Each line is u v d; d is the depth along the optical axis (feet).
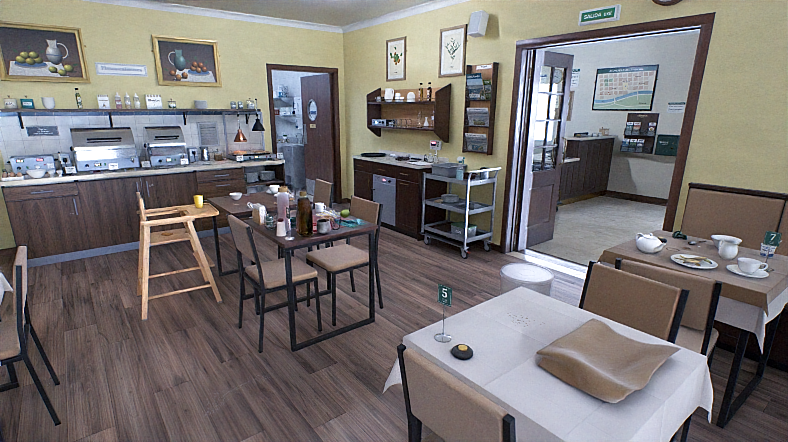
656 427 3.741
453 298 11.393
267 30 18.397
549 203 15.791
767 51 8.638
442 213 16.783
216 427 6.780
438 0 15.142
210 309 10.745
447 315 10.457
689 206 9.972
